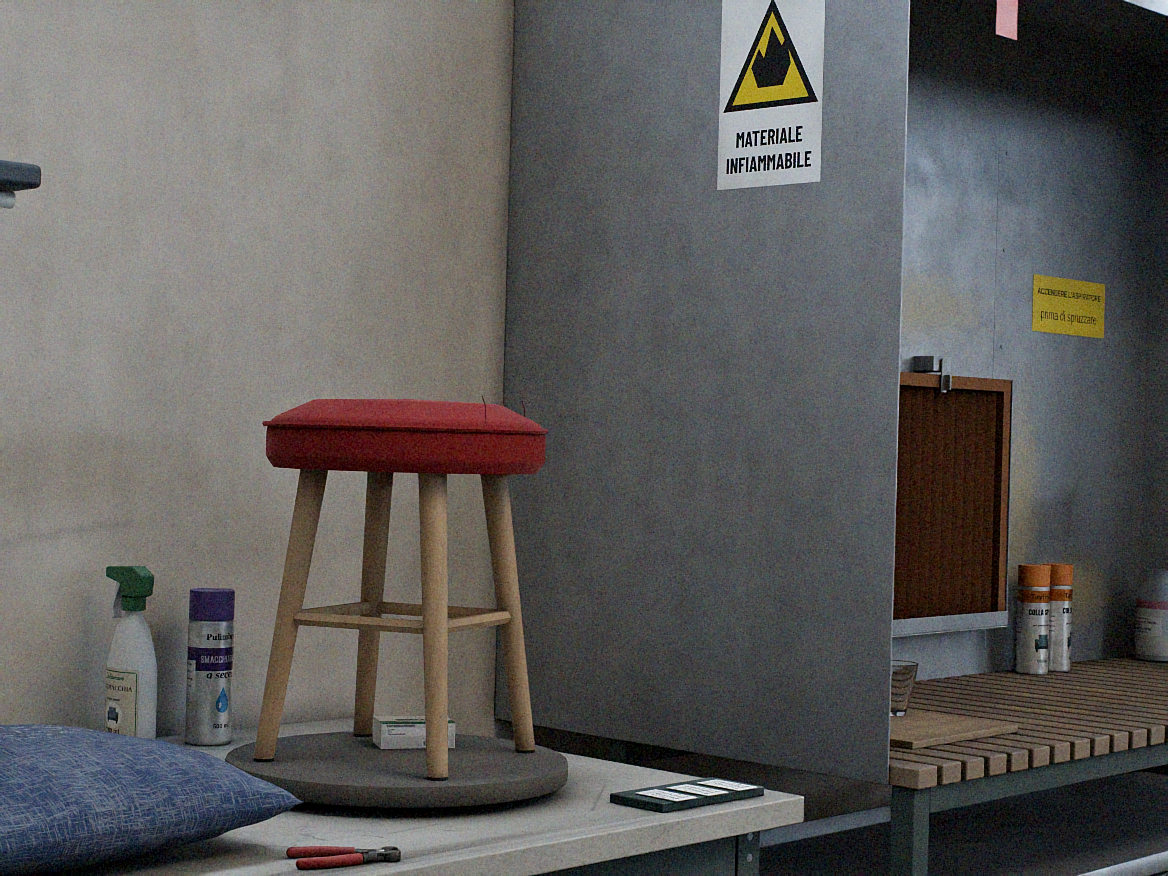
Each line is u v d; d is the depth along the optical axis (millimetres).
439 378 3329
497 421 2464
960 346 4009
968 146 4016
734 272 3084
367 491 2685
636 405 3220
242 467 3041
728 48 3101
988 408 4038
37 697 2794
